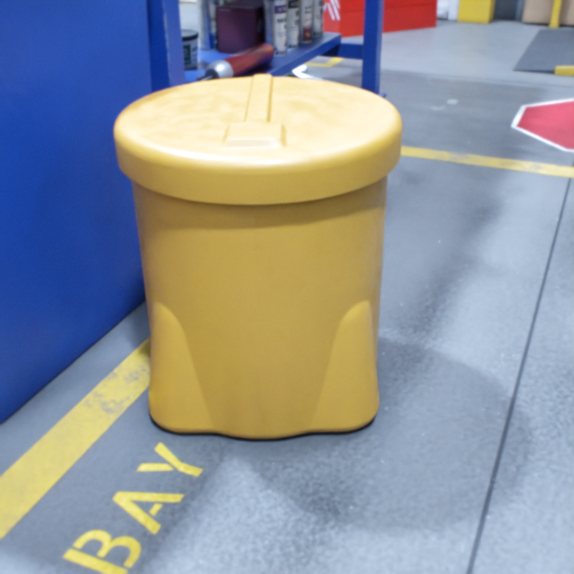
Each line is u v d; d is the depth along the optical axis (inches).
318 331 35.44
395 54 117.09
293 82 40.51
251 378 36.01
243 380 36.13
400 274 54.00
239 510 34.29
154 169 31.61
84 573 31.28
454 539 32.73
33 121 36.88
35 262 39.31
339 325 35.99
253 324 34.45
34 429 39.33
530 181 69.72
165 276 35.23
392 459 37.17
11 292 38.07
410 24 133.93
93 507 34.51
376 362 42.19
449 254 56.73
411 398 41.42
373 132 32.81
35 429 39.33
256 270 33.02
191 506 34.47
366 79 93.76
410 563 31.62
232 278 33.34
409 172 71.97
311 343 35.58
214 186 30.64
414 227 61.01
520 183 69.30
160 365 37.38
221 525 33.51
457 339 46.55
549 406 40.68
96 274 44.76
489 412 40.32
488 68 108.63
